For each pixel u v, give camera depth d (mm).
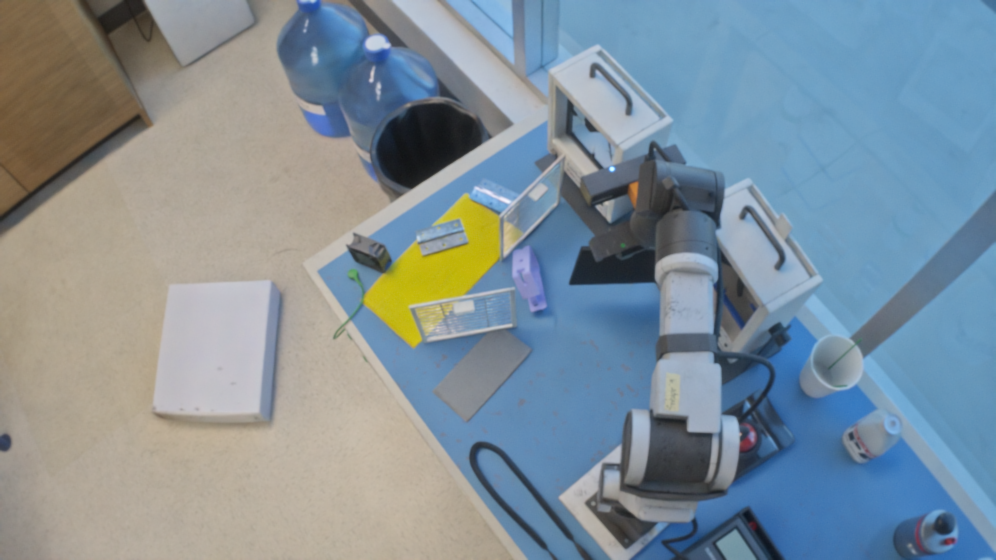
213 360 1828
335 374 1899
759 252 884
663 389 600
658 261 669
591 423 1053
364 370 1901
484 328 1121
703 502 995
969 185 2062
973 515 952
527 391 1077
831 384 1052
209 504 1761
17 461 1813
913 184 2070
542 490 1015
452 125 1792
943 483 978
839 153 2124
